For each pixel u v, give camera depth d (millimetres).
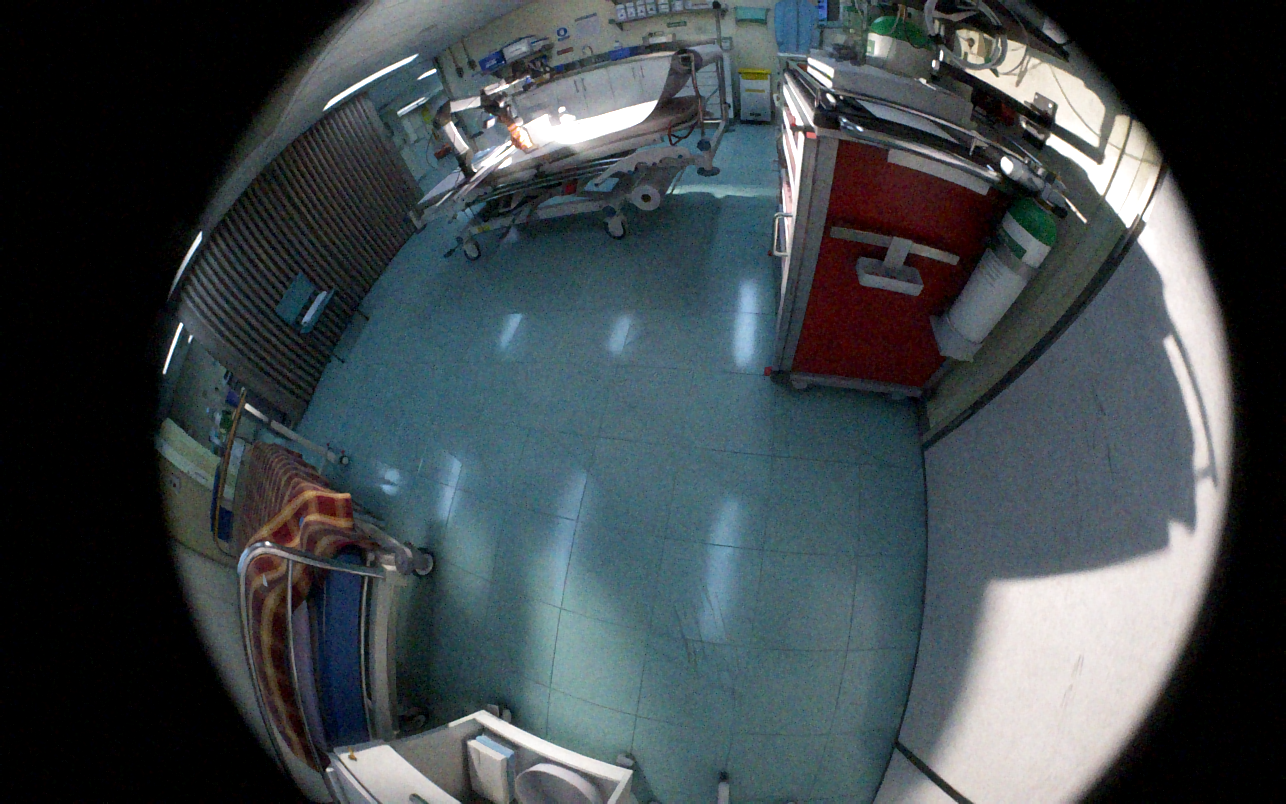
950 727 403
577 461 1090
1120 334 192
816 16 1195
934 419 906
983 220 368
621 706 748
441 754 398
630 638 842
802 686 731
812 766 597
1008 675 323
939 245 455
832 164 387
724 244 1481
